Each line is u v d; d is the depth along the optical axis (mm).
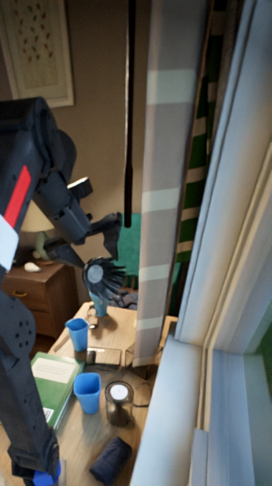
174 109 298
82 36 981
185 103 297
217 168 341
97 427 575
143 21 898
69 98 1108
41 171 295
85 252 1629
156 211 373
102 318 904
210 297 465
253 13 248
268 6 241
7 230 233
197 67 310
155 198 361
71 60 1039
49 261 1537
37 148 279
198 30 261
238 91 284
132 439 548
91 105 1113
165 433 402
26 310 261
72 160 369
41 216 1295
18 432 348
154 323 523
